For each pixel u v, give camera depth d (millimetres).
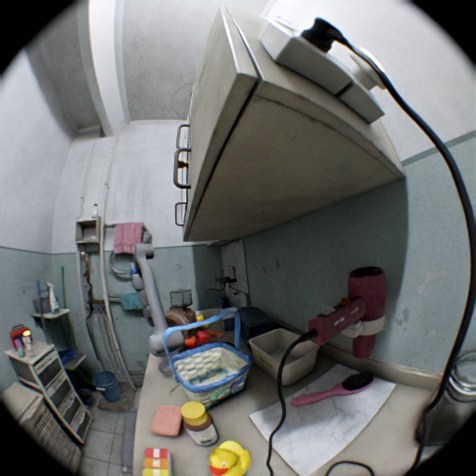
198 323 324
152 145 1419
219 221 494
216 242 1165
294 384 316
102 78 567
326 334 183
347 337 364
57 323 747
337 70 85
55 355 399
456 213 117
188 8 294
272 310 760
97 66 425
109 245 1165
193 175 276
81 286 950
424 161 165
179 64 817
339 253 412
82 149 1082
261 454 116
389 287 267
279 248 691
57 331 707
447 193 131
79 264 971
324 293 464
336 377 289
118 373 955
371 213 312
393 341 230
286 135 141
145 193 1351
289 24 313
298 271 582
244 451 119
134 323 1148
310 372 351
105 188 1122
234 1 284
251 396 295
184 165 381
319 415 184
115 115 1055
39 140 477
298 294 583
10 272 308
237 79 77
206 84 177
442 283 146
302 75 101
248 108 104
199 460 98
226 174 215
